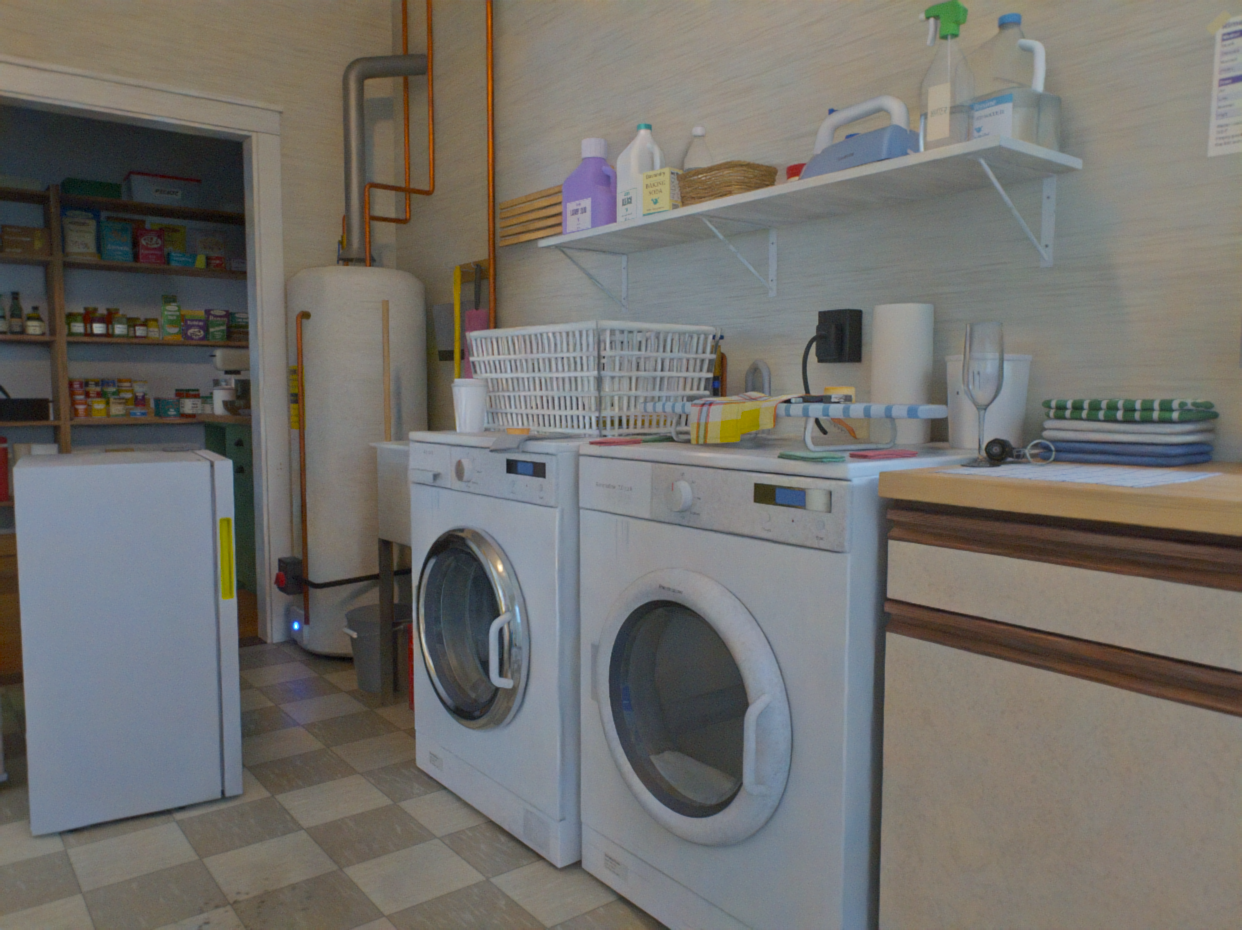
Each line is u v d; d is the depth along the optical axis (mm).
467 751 2274
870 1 2060
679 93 2564
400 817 2253
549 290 3114
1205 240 1560
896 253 2038
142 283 5238
